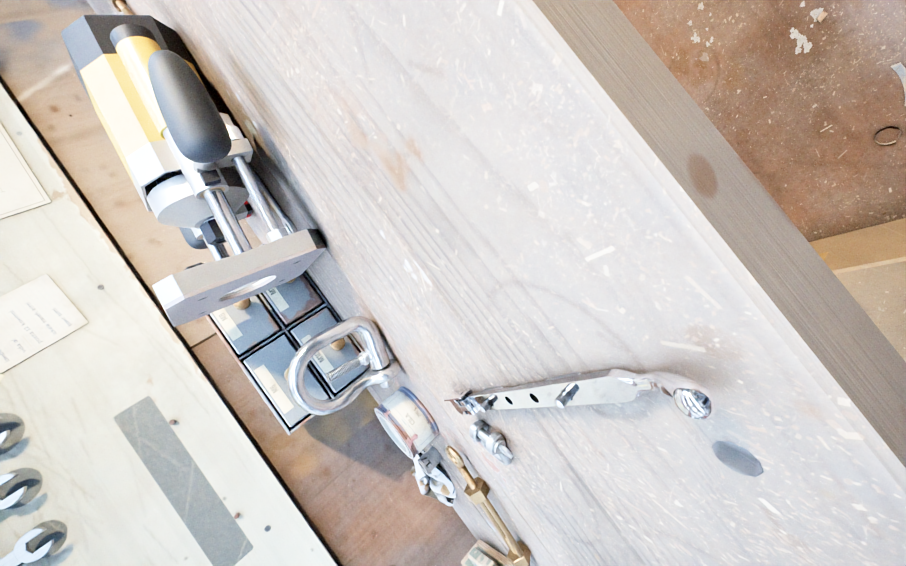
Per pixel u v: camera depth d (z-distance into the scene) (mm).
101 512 583
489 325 252
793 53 561
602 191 137
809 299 125
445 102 173
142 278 718
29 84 755
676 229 124
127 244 727
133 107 373
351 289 461
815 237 656
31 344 615
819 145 592
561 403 203
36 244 660
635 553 272
